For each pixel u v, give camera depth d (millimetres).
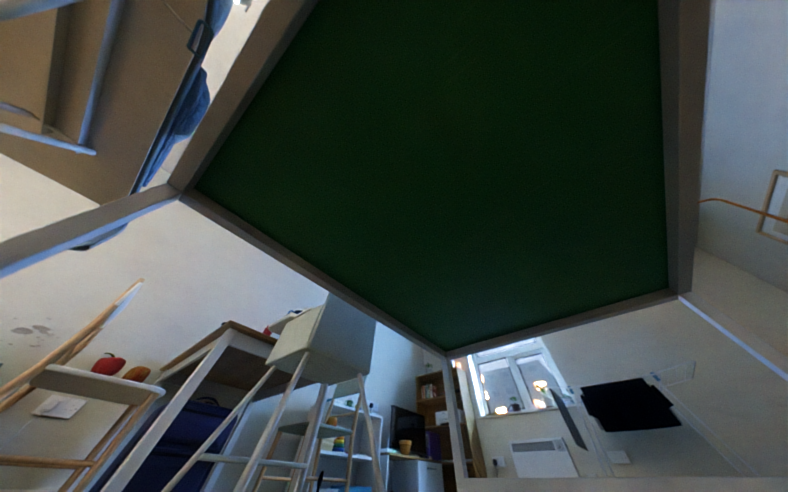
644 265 672
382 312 863
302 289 2710
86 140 592
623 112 408
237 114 408
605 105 402
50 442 1077
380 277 736
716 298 2269
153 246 1785
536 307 832
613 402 1839
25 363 1130
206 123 406
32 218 1384
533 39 346
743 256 2191
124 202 411
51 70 481
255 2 1402
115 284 1515
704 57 331
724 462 1679
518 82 382
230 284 2093
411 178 503
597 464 2039
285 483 1670
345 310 1011
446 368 1043
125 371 1360
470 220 576
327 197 540
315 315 905
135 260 1658
